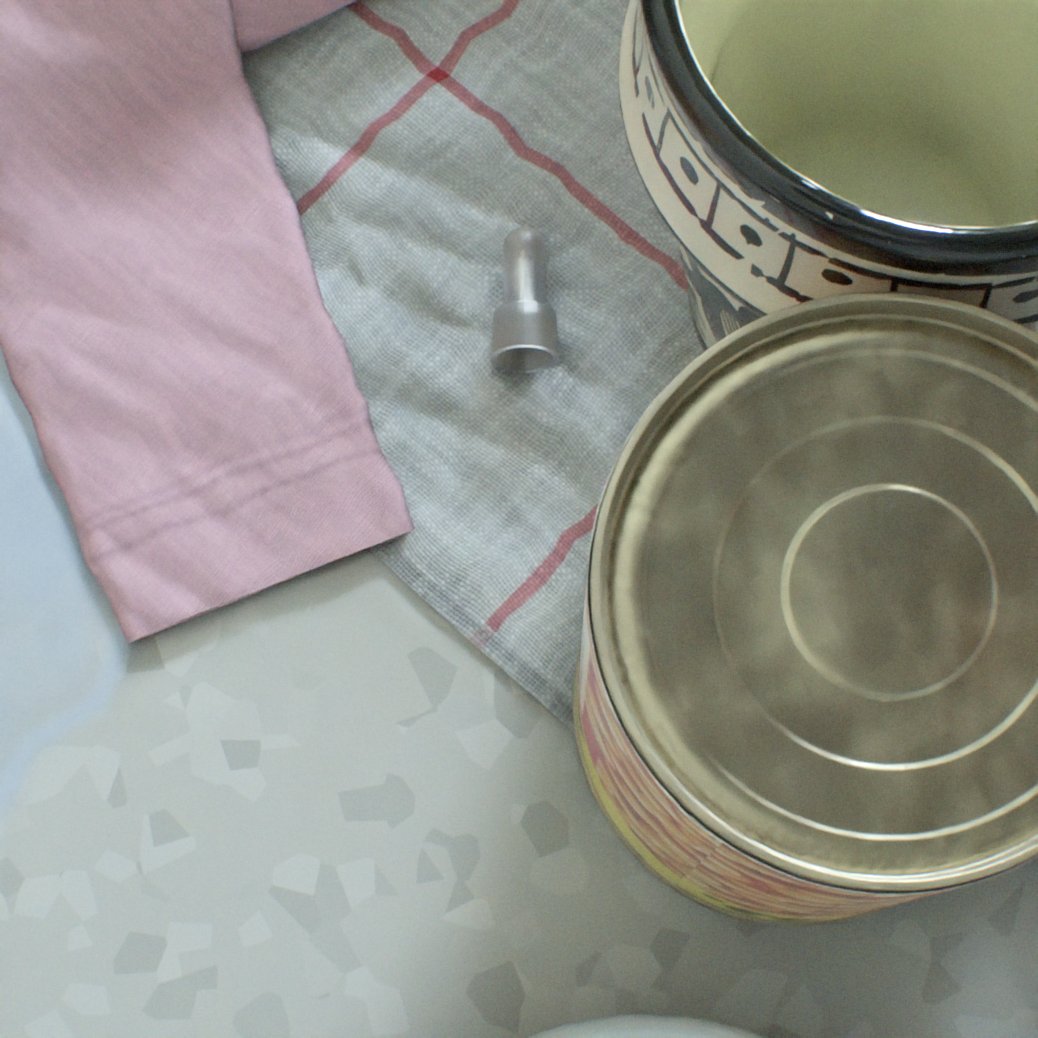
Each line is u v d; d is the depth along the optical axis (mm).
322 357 389
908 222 270
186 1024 367
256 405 387
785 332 280
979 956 365
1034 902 367
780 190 272
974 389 278
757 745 269
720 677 271
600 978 366
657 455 276
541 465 386
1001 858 262
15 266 394
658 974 366
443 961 368
